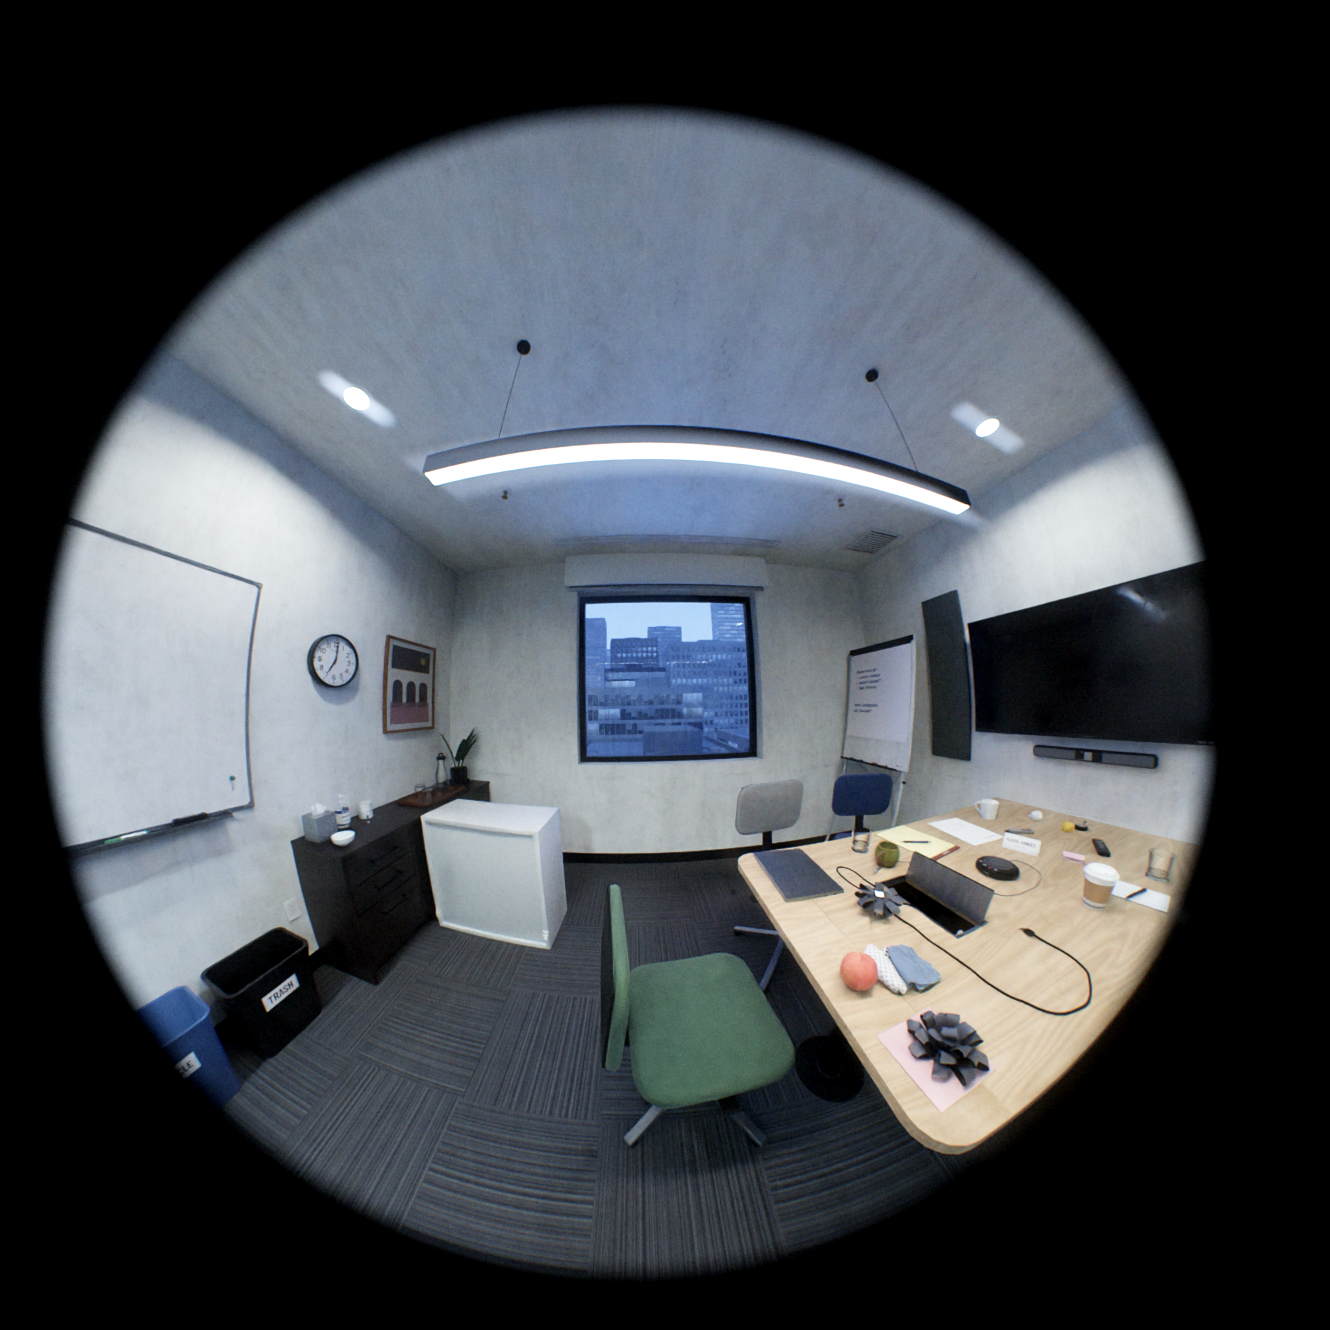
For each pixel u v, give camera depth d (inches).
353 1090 13.71
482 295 17.13
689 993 25.54
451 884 51.48
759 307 19.28
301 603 36.97
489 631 90.55
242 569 25.12
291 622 35.31
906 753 59.01
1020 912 14.32
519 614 90.70
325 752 42.72
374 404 27.02
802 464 23.07
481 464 23.09
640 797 87.37
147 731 13.12
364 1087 14.67
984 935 14.28
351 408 26.05
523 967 42.85
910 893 26.37
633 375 30.51
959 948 14.38
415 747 71.31
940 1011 10.10
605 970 20.61
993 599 41.48
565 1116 17.68
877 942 18.81
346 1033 20.67
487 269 14.42
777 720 88.03
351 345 17.48
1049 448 20.45
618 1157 13.25
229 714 24.51
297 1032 16.97
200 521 17.25
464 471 23.57
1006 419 20.74
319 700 41.99
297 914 29.53
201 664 20.32
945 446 31.15
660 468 50.70
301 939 24.58
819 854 37.64
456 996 33.56
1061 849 18.73
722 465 48.87
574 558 86.87
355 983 29.69
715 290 18.08
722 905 62.30
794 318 19.69
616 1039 14.05
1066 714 25.93
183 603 17.10
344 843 35.13
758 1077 14.70
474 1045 25.55
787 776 87.06
